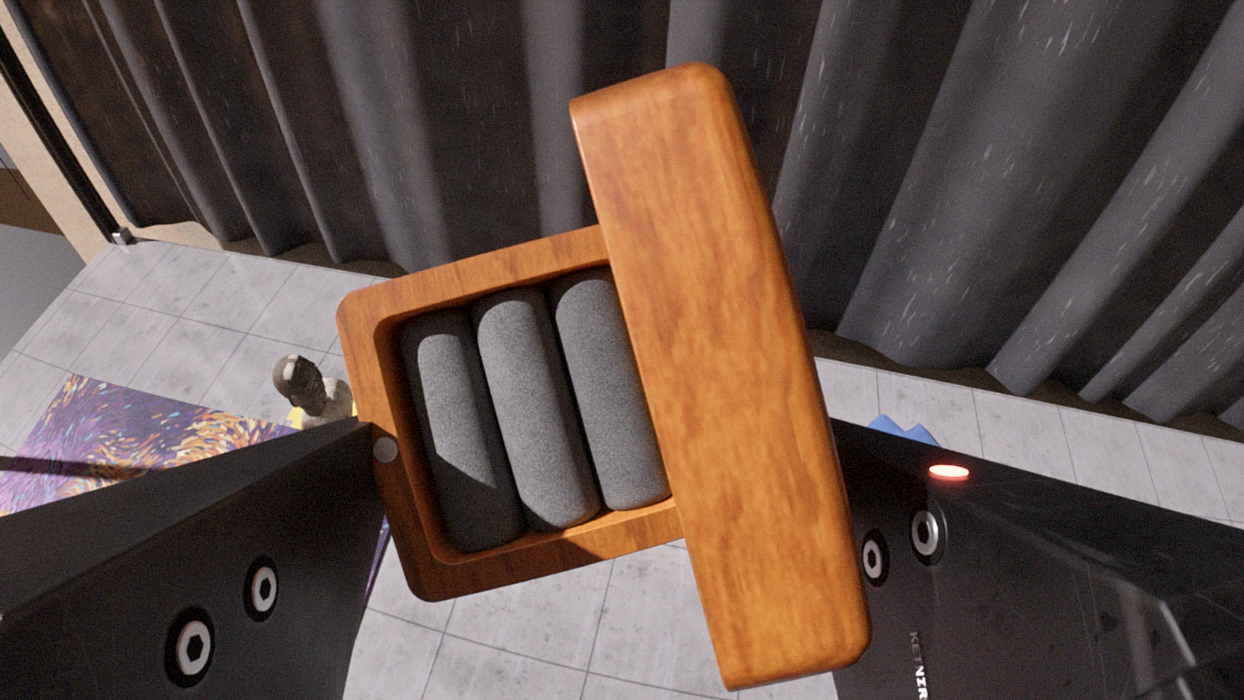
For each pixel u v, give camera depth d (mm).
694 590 398
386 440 104
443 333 111
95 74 473
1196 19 245
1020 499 56
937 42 324
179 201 621
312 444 84
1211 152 286
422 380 110
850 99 358
